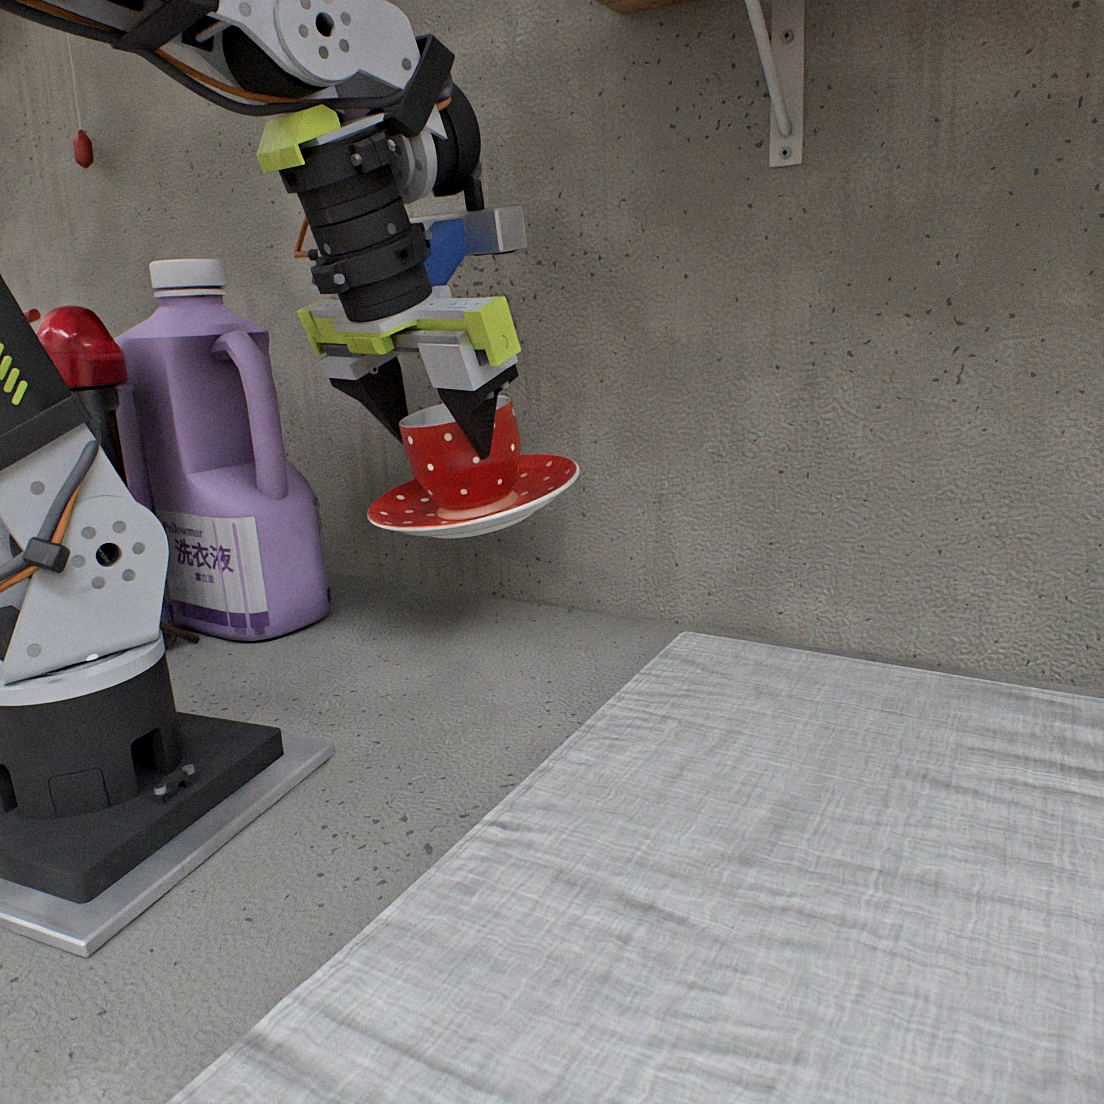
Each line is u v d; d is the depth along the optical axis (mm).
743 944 342
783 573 639
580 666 614
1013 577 563
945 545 578
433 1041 301
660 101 592
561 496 717
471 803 448
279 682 609
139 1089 284
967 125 506
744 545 648
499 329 481
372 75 458
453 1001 319
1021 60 482
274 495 672
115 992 328
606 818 429
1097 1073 273
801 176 561
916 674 581
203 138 807
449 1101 277
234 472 682
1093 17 461
